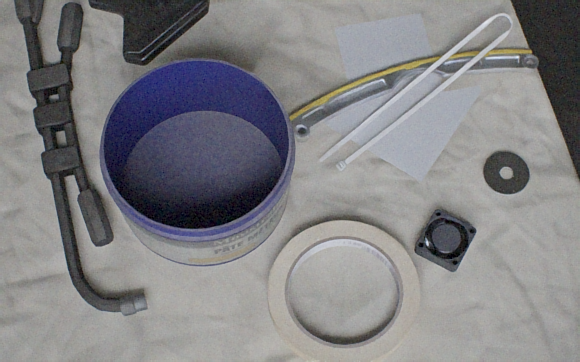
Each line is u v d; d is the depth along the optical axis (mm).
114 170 828
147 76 806
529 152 874
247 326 824
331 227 836
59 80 875
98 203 841
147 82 813
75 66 898
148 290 833
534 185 864
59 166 849
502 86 894
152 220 766
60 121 863
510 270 841
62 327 823
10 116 882
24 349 816
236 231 775
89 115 883
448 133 879
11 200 857
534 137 878
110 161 812
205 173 862
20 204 856
